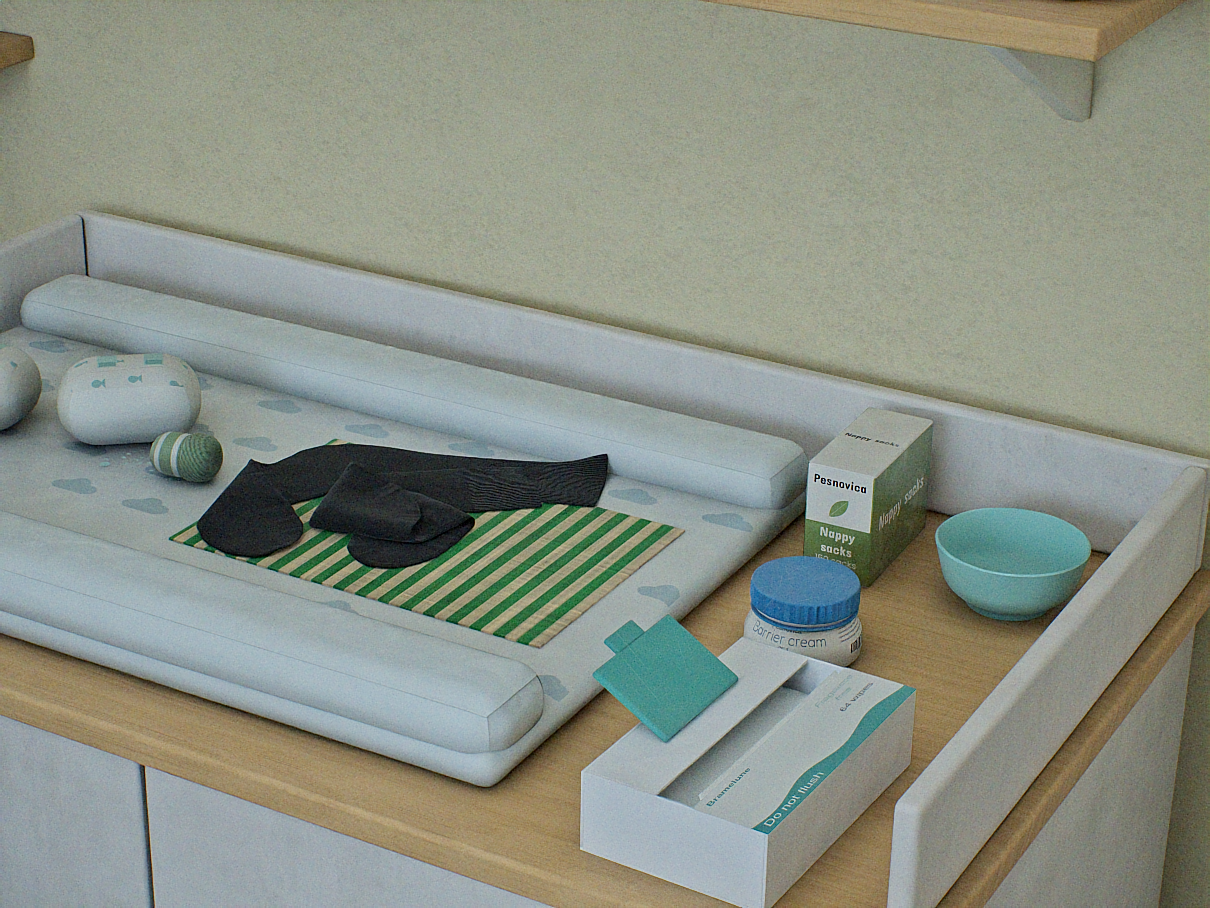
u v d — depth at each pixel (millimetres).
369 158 2001
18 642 1609
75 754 1560
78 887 1606
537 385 1866
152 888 1578
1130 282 1712
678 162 1858
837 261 1821
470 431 1848
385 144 1988
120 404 1797
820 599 1573
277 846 1497
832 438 1828
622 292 1925
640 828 1372
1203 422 1722
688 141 1847
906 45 1732
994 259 1757
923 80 1735
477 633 1577
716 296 1884
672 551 1688
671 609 1624
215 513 1706
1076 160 1700
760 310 1869
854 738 1417
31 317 2031
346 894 1482
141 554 1601
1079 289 1733
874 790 1449
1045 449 1744
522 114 1912
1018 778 1438
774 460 1758
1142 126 1668
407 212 2001
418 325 1983
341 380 1897
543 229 1941
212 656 1521
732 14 1791
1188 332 1704
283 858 1498
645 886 1370
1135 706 1651
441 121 1952
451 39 1920
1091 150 1692
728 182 1843
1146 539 1586
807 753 1401
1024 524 1711
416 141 1971
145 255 2102
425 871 1442
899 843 1303
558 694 1512
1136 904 1786
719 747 1443
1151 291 1707
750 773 1381
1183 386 1720
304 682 1491
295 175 2045
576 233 1927
